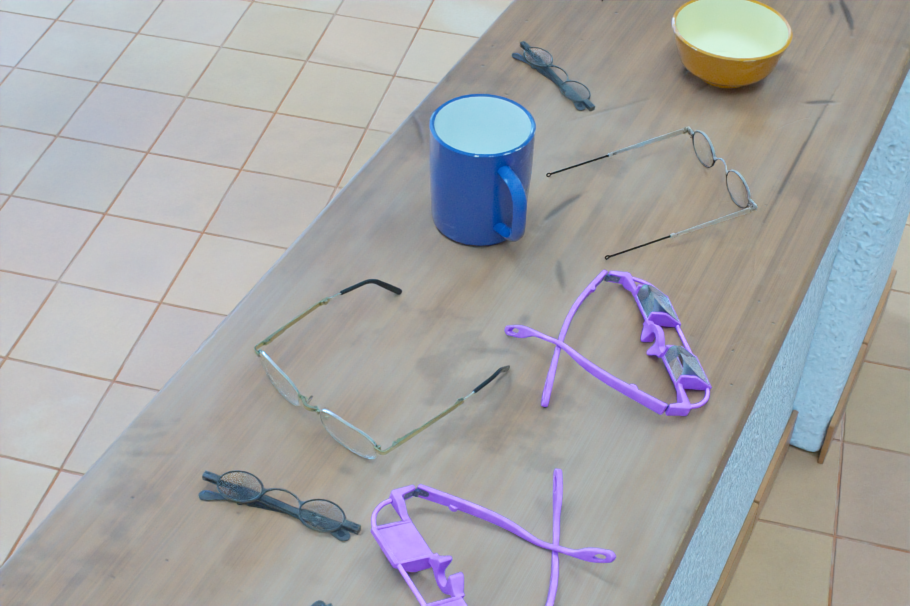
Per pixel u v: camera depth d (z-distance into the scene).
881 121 1.269
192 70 3.008
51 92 2.937
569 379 1.008
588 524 0.913
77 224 2.628
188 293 2.497
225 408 0.979
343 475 0.938
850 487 2.209
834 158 1.208
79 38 3.090
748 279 1.091
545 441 0.964
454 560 0.889
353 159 2.793
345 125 2.879
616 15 1.368
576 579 0.881
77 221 2.635
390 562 0.857
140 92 2.944
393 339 1.033
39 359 2.369
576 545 0.900
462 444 0.960
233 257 2.570
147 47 3.069
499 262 1.098
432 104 1.251
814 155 1.210
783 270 1.100
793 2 1.395
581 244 1.116
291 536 0.900
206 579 0.874
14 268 2.535
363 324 1.044
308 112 2.905
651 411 0.987
